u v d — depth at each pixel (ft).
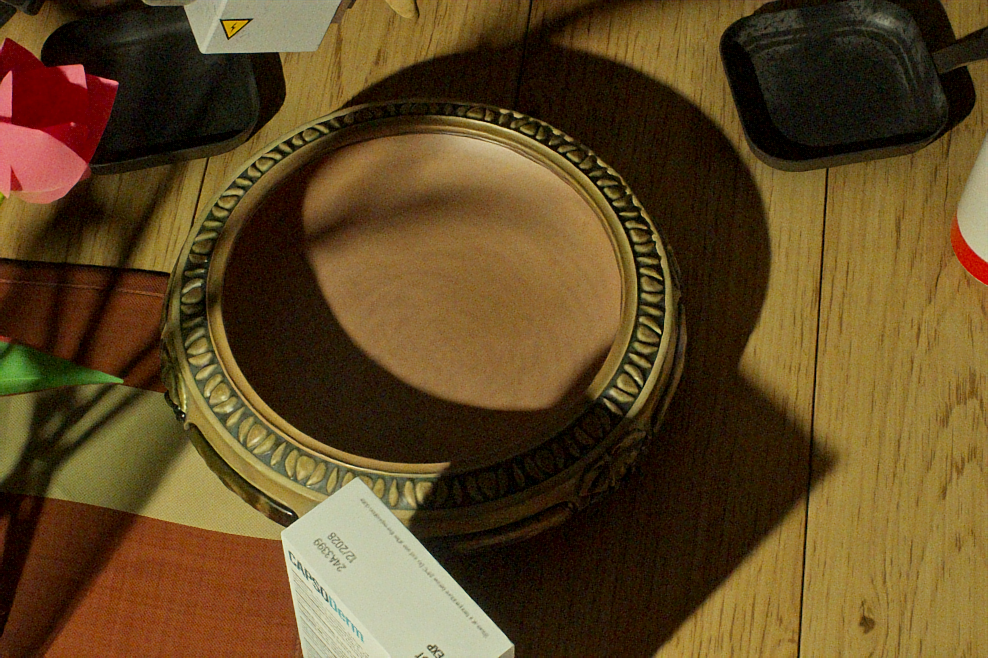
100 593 3.080
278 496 2.981
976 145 3.477
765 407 3.232
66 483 3.172
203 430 3.037
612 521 3.136
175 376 3.081
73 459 3.192
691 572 3.093
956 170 3.452
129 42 3.588
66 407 3.238
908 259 3.365
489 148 3.364
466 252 3.335
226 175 3.459
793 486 3.163
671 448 3.198
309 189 3.344
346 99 3.536
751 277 3.351
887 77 3.541
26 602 3.074
